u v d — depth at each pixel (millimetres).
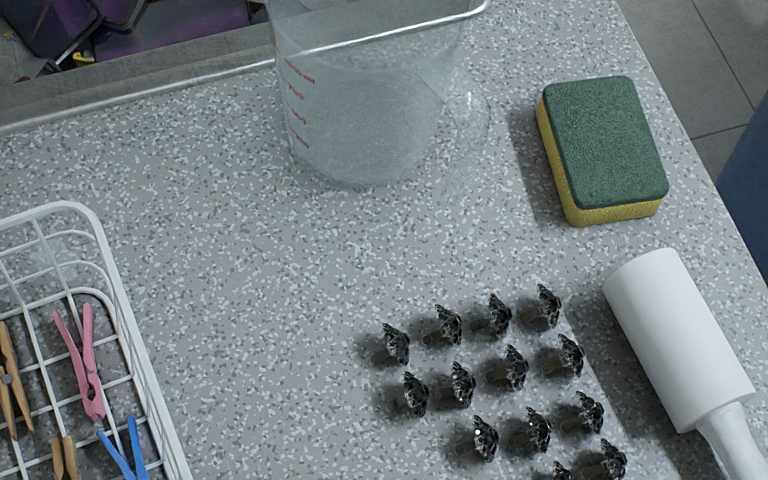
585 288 672
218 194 684
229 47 733
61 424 604
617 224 694
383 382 635
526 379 642
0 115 695
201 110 712
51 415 612
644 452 626
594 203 663
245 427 617
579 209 671
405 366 640
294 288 658
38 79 712
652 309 616
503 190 700
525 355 649
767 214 1452
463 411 630
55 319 623
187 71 720
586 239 687
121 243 664
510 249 680
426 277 668
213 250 666
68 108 701
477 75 740
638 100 701
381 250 674
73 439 596
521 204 696
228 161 695
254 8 969
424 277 667
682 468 623
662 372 610
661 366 610
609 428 631
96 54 947
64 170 684
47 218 668
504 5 769
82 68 718
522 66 746
